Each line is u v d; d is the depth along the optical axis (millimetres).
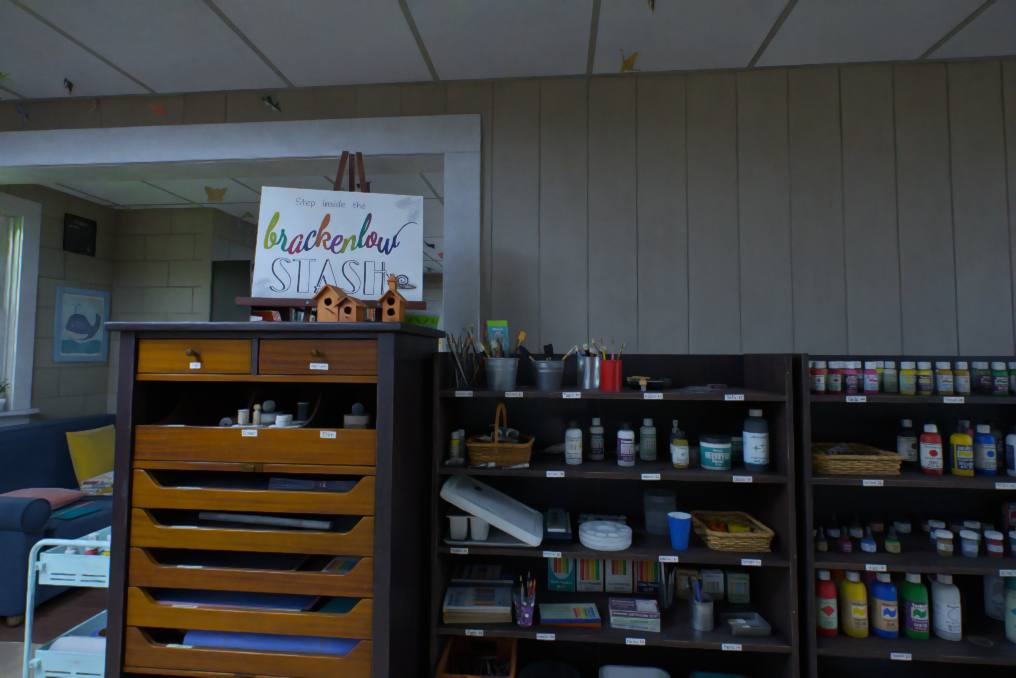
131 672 1444
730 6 1671
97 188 3564
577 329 2047
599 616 1671
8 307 3329
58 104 2314
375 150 2142
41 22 1772
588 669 1937
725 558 1577
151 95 2264
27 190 3414
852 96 2000
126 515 1428
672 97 2063
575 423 1748
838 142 1995
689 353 2006
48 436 3319
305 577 1383
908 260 1948
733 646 1561
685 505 1938
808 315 1970
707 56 1951
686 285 2018
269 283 1608
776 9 1684
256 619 1389
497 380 1700
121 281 4063
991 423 1741
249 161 2215
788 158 2011
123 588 1418
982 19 1729
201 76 2111
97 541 1519
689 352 2006
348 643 1402
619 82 2086
